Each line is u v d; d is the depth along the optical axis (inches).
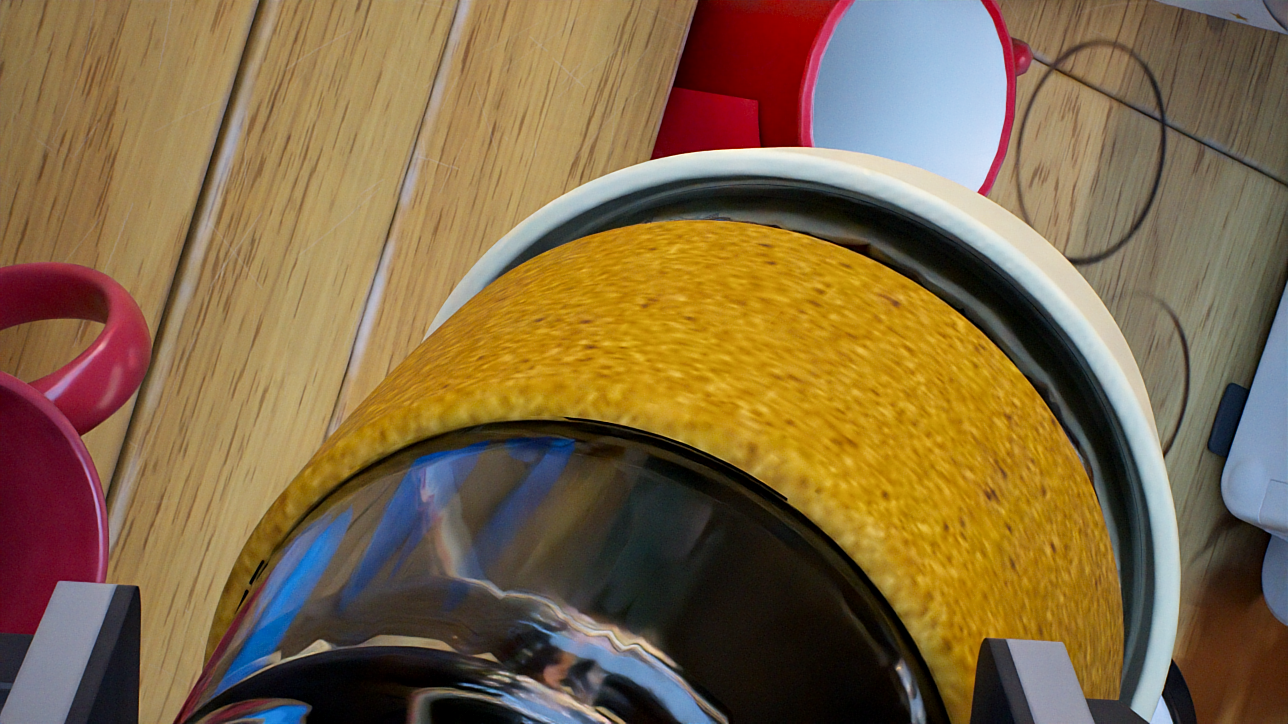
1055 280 13.05
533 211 31.23
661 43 31.96
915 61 33.88
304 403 29.77
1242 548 43.24
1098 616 12.15
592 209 13.51
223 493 29.33
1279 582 43.13
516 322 11.69
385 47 29.67
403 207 30.17
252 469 29.50
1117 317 40.59
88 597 10.15
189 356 28.81
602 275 12.02
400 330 30.38
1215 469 42.53
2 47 26.97
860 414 11.25
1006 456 11.80
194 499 29.12
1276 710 44.41
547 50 30.98
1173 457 41.87
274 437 29.60
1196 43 40.68
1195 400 41.97
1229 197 41.70
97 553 24.01
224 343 29.04
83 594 10.17
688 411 10.82
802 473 10.75
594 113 31.53
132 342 24.61
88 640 9.82
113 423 28.39
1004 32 32.86
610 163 31.79
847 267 12.28
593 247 12.50
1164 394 41.51
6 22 26.96
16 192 27.31
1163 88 40.40
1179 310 41.41
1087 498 12.34
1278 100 42.03
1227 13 37.64
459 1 30.25
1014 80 33.09
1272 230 42.44
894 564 10.73
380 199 29.94
